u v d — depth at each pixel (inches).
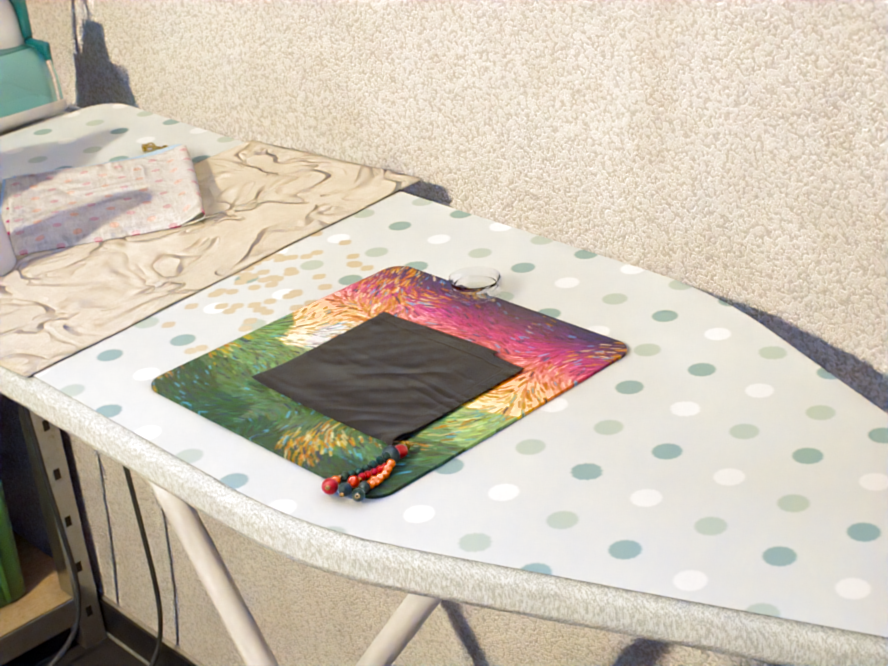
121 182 51.64
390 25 50.56
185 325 42.53
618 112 44.80
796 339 43.20
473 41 48.03
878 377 41.62
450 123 50.26
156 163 53.12
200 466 35.86
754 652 29.70
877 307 40.77
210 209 49.77
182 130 57.11
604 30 43.99
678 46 42.28
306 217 48.56
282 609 71.45
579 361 38.78
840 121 39.40
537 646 57.86
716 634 29.86
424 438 36.04
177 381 39.46
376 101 52.56
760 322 43.92
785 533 31.74
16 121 59.44
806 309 42.53
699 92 42.37
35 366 40.88
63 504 82.03
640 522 32.50
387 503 33.89
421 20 49.39
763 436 35.15
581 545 31.94
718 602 29.89
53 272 46.26
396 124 52.25
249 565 72.15
